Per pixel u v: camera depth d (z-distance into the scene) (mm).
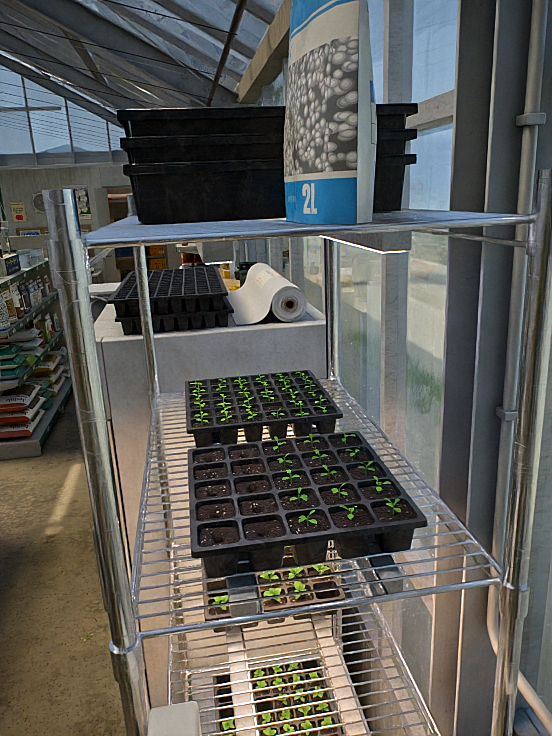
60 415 5059
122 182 8972
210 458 893
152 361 1302
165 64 3282
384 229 518
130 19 3196
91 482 518
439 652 971
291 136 590
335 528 677
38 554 3069
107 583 548
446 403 840
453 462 871
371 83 511
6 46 5670
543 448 821
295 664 1496
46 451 4338
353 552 694
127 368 1362
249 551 669
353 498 753
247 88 2962
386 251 565
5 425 4272
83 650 2399
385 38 1208
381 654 1652
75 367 486
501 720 691
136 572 695
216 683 1464
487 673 878
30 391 4387
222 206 711
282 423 1020
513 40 624
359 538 687
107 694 2180
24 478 3927
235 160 687
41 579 2864
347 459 862
